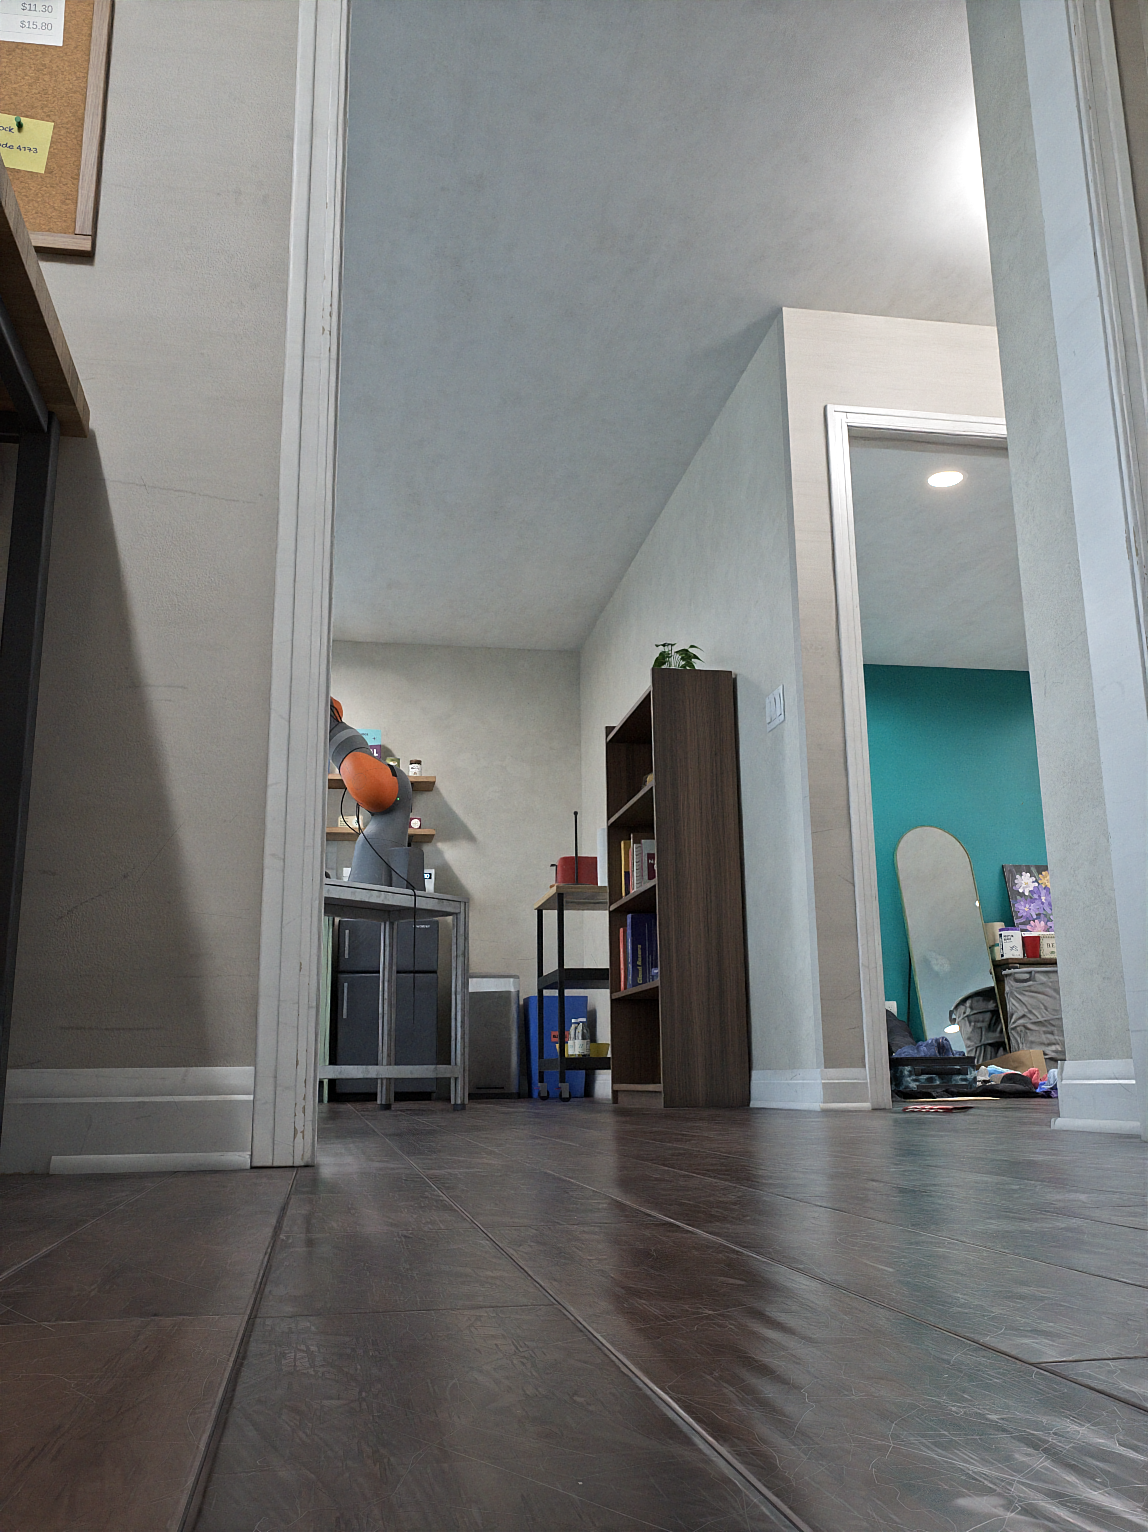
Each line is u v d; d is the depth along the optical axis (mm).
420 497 5569
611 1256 713
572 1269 666
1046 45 2163
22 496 1547
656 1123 2782
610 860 5165
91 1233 858
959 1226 831
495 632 7262
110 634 1613
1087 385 2014
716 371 4606
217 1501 304
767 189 3665
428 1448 345
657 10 3045
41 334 1418
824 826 3848
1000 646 7617
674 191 3668
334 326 1747
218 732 1609
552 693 7514
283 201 1788
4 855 1453
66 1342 495
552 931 7203
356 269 4000
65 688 1588
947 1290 586
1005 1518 285
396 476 5373
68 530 1633
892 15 3068
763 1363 442
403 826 4422
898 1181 1187
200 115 1795
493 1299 579
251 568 1663
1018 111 2516
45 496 1552
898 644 7557
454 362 4526
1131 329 1976
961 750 7886
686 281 4083
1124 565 1905
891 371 4244
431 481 5422
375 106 3333
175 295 1729
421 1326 517
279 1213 973
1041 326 2409
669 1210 956
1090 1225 827
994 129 2608
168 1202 1076
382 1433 361
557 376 4625
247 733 1615
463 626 7159
